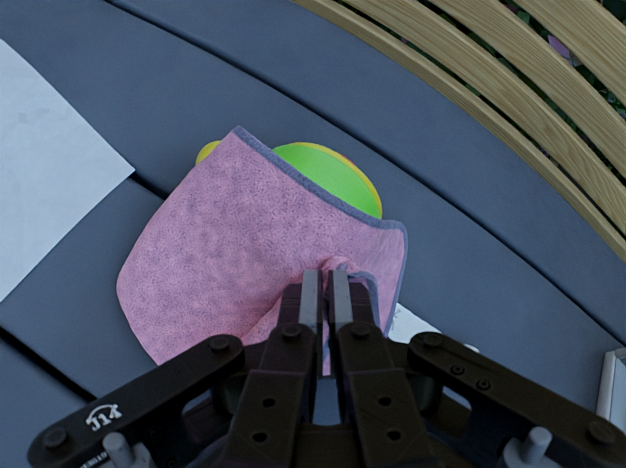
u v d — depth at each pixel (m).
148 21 0.236
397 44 0.391
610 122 0.325
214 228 0.153
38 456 0.055
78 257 0.162
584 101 0.325
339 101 0.259
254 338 0.148
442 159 0.275
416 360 0.090
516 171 0.310
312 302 0.116
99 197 0.176
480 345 0.227
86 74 0.197
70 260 0.160
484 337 0.230
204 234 0.156
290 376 0.077
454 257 0.244
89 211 0.172
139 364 0.157
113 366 0.152
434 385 0.090
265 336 0.148
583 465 0.055
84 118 0.188
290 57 0.260
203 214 0.154
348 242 0.146
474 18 0.318
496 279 0.252
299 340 0.097
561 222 0.312
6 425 0.123
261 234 0.145
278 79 0.248
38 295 0.148
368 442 0.059
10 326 0.138
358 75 0.278
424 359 0.088
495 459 0.073
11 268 0.145
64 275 0.157
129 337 0.159
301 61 0.262
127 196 0.183
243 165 0.143
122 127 0.195
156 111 0.206
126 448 0.062
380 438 0.060
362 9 0.366
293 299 0.126
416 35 0.366
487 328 0.234
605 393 0.249
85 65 0.199
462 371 0.081
